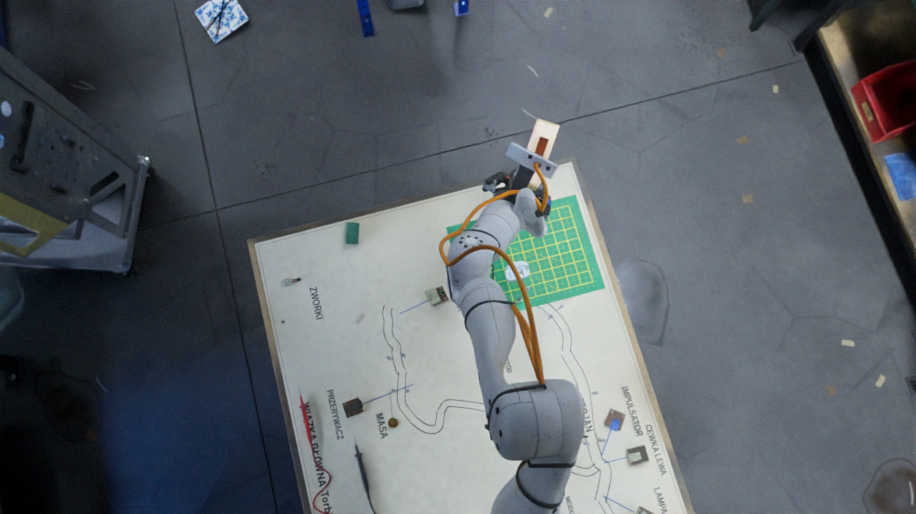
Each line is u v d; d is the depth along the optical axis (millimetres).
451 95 2419
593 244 1473
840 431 2159
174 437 2159
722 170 2355
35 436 2160
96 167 1991
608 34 2472
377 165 2361
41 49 2463
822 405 2177
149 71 2442
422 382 1408
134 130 2392
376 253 1470
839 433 2158
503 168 2358
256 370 2205
